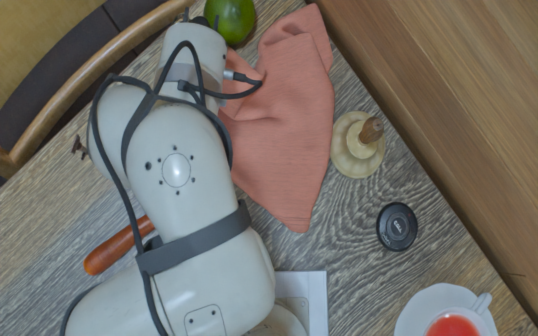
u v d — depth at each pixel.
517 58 0.618
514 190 0.808
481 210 0.952
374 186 1.011
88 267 0.957
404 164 1.015
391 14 0.808
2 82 1.016
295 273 0.986
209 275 0.533
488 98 0.719
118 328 0.529
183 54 0.795
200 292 0.533
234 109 0.974
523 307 1.057
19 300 0.976
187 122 0.539
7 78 1.019
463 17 0.660
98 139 0.631
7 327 0.973
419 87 0.873
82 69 1.168
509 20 0.591
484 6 0.615
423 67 0.821
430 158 1.010
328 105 0.984
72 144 0.919
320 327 0.982
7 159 1.123
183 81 0.762
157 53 1.010
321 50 1.011
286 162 0.994
